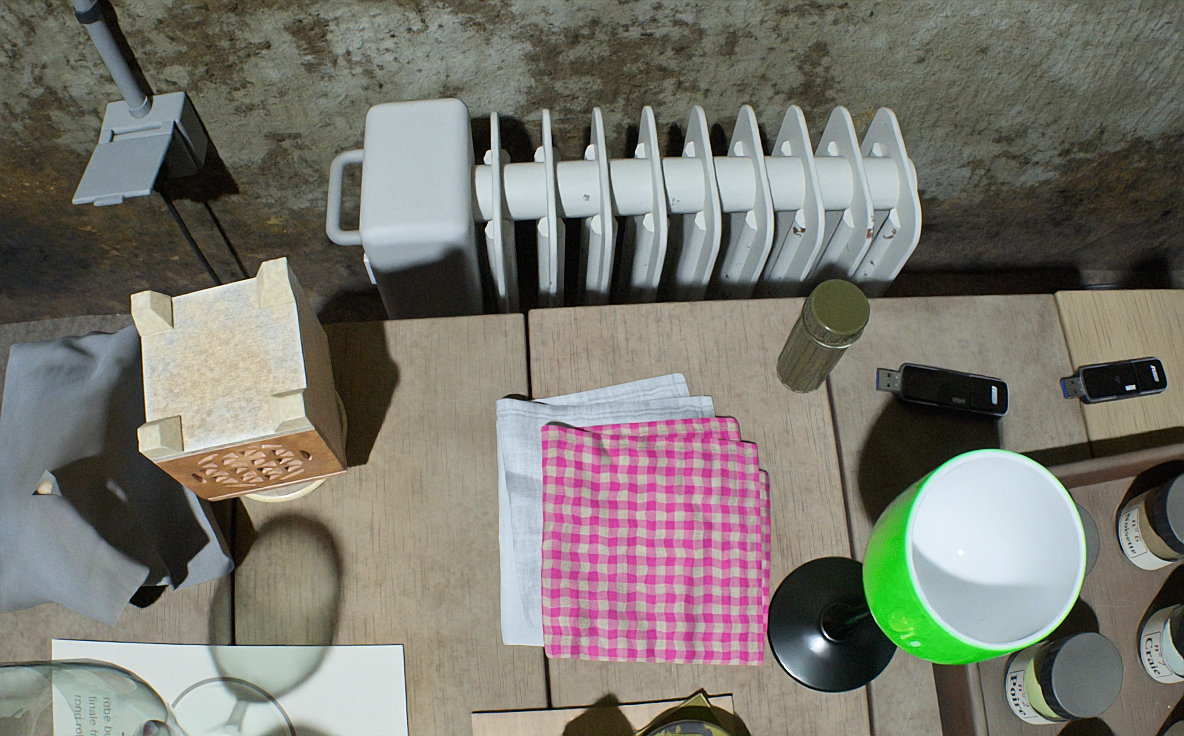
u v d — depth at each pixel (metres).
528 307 1.366
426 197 0.719
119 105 0.885
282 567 0.473
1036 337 0.539
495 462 0.498
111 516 0.419
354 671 0.454
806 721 0.456
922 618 0.284
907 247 0.780
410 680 0.456
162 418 0.393
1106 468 0.465
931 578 0.351
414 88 0.949
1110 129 1.058
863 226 0.766
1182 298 0.556
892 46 0.923
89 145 0.953
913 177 0.786
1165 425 0.522
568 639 0.452
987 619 0.334
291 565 0.473
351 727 0.444
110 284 1.266
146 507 0.470
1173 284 1.440
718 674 0.464
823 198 0.787
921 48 0.925
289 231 1.190
